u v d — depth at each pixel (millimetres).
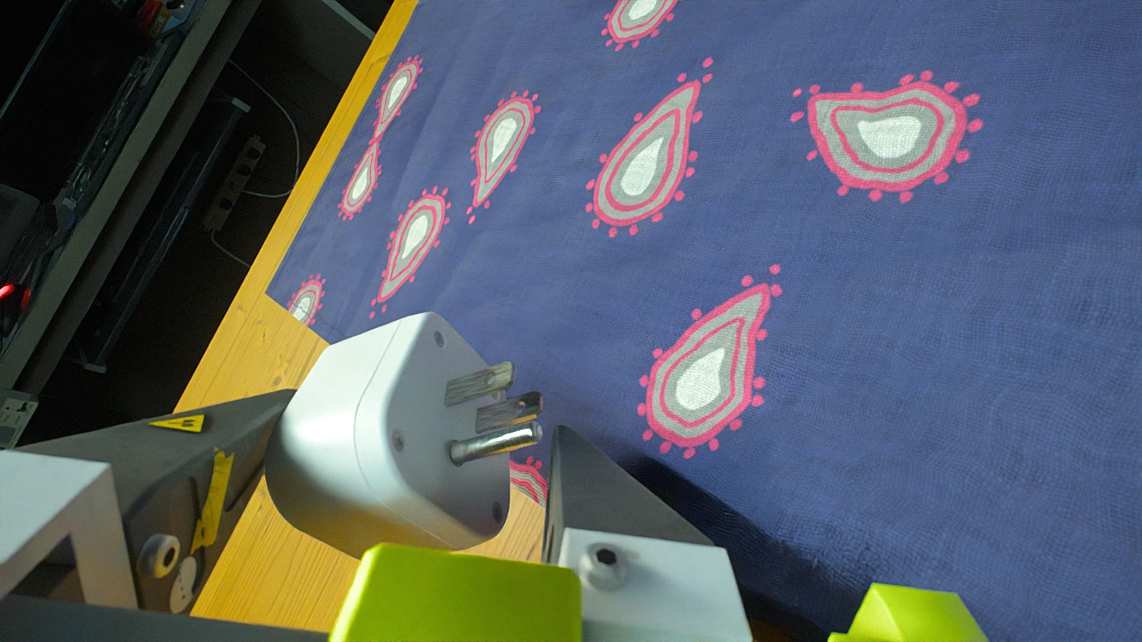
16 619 64
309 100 1757
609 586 74
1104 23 135
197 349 1718
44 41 1008
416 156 316
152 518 91
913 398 130
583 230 216
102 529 80
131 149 1091
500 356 218
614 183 215
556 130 248
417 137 324
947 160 145
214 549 111
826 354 146
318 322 315
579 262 211
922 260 140
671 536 99
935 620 72
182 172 1267
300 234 373
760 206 173
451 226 270
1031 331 122
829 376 143
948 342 131
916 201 146
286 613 241
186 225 1628
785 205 168
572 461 126
